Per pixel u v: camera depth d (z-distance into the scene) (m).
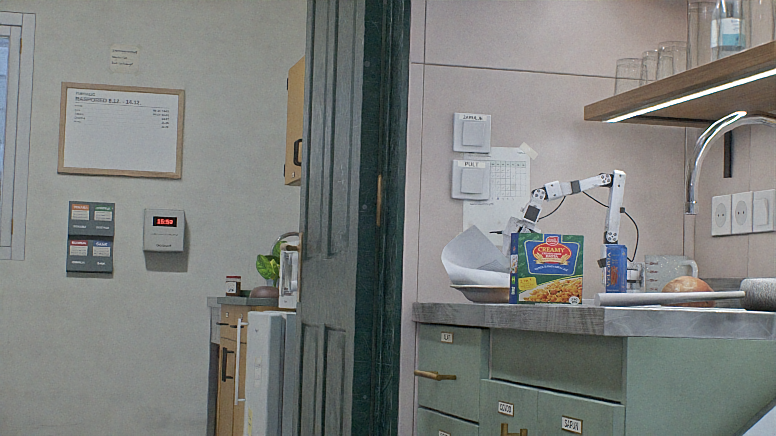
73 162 7.073
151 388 7.118
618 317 1.917
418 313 2.867
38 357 6.995
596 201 2.855
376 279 4.194
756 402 1.959
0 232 7.005
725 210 2.931
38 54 7.072
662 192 3.075
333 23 3.527
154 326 7.138
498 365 2.458
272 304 5.642
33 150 7.041
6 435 6.939
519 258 2.527
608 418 1.924
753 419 1.935
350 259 3.139
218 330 6.851
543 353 2.239
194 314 7.189
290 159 6.556
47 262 7.029
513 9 3.014
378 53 3.100
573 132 3.034
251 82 7.322
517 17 3.016
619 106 2.807
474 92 2.985
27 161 7.032
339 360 3.238
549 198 2.797
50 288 7.026
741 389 1.955
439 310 2.715
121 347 7.094
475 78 2.987
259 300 5.631
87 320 7.061
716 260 2.982
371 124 3.088
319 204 3.639
